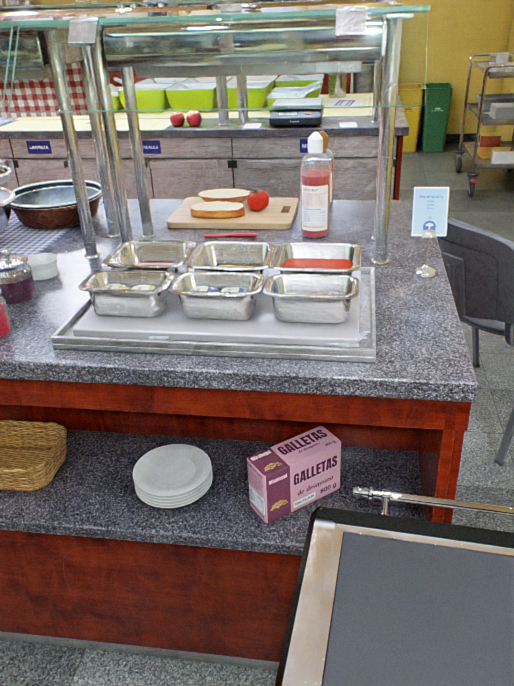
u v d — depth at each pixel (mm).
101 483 1453
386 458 1491
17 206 1756
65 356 1151
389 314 1251
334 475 1376
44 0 6566
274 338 1128
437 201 1367
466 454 2199
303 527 1308
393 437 1499
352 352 1084
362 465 1472
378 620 663
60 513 1373
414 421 1110
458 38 6168
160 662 1555
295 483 1315
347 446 1532
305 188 1600
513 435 2283
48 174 3211
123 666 1550
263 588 1387
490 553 736
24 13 2928
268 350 1107
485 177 5398
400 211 1836
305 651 635
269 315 1200
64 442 1496
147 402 1179
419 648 634
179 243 1394
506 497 2008
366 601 684
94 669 1546
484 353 2802
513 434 2288
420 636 645
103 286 1262
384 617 666
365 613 671
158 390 1161
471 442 2256
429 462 1277
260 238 1678
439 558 732
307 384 1070
